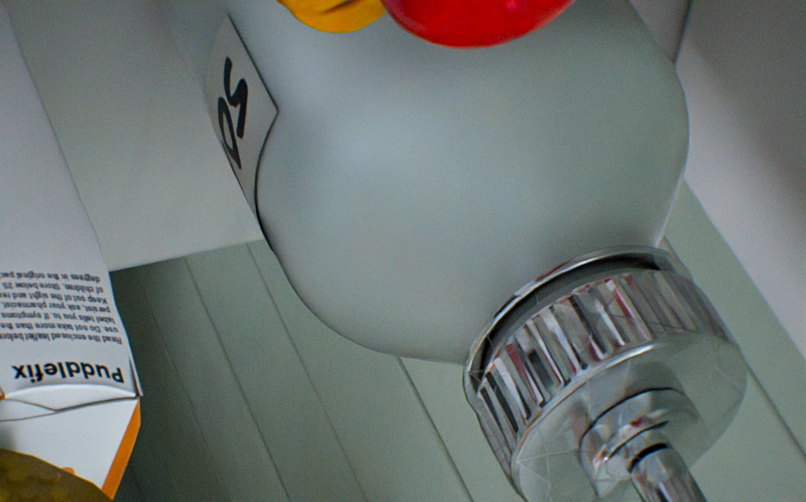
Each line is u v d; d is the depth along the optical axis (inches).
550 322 10.55
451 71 10.97
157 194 15.33
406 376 28.09
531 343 10.54
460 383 26.00
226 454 39.61
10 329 10.29
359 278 11.51
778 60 14.69
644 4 15.78
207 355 39.42
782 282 15.33
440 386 26.77
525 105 11.00
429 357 12.01
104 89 14.32
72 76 14.12
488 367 10.80
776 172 15.07
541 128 11.02
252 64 11.90
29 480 9.89
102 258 11.02
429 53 11.02
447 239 11.10
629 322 10.40
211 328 38.65
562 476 10.90
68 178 11.43
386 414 29.22
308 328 32.21
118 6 13.79
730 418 11.14
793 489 18.00
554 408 10.36
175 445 44.17
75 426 10.36
